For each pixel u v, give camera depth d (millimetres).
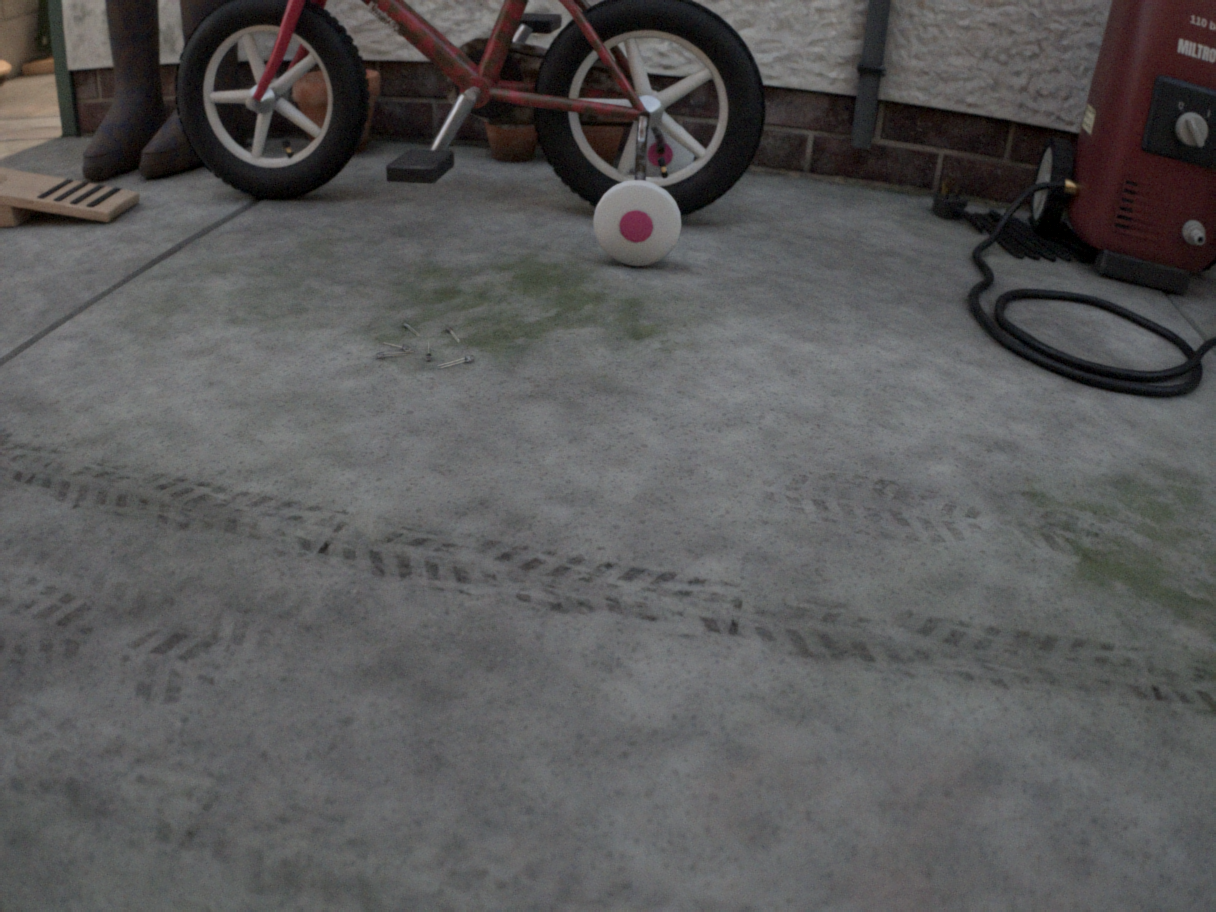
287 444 718
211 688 492
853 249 1188
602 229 1060
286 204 1271
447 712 491
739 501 677
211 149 1247
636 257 1072
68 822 401
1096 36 1269
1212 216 1070
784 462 726
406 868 405
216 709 479
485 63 1147
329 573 586
